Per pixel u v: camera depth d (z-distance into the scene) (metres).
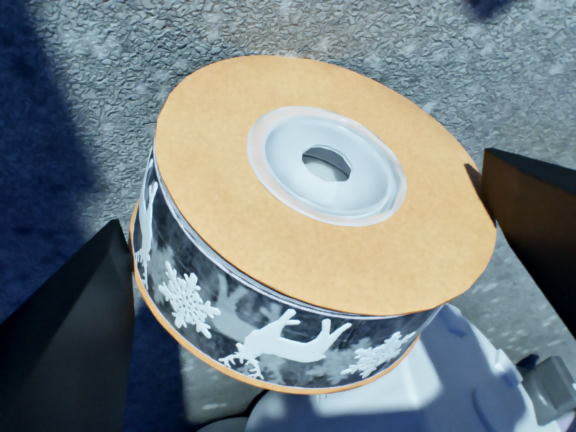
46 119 0.155
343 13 0.154
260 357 0.127
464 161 0.152
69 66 0.146
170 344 0.242
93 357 0.106
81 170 0.169
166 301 0.132
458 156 0.153
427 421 0.201
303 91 0.152
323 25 0.155
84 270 0.112
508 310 0.291
